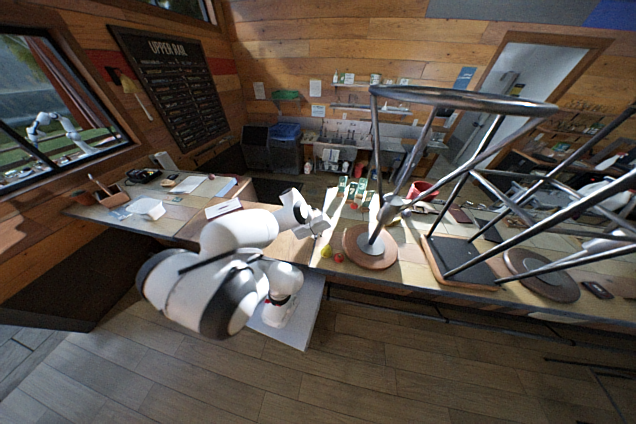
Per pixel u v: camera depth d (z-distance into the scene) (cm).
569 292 68.3
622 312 64.2
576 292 68.2
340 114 293.0
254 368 123.7
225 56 239.2
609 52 167.8
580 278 76.6
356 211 113.7
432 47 204.0
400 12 187.4
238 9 212.4
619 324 64.2
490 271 76.2
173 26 161.2
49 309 110.7
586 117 214.8
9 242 91.0
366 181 113.1
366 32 207.2
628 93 186.5
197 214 109.3
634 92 184.4
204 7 198.3
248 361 126.9
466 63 207.4
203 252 25.7
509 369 121.7
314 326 146.9
